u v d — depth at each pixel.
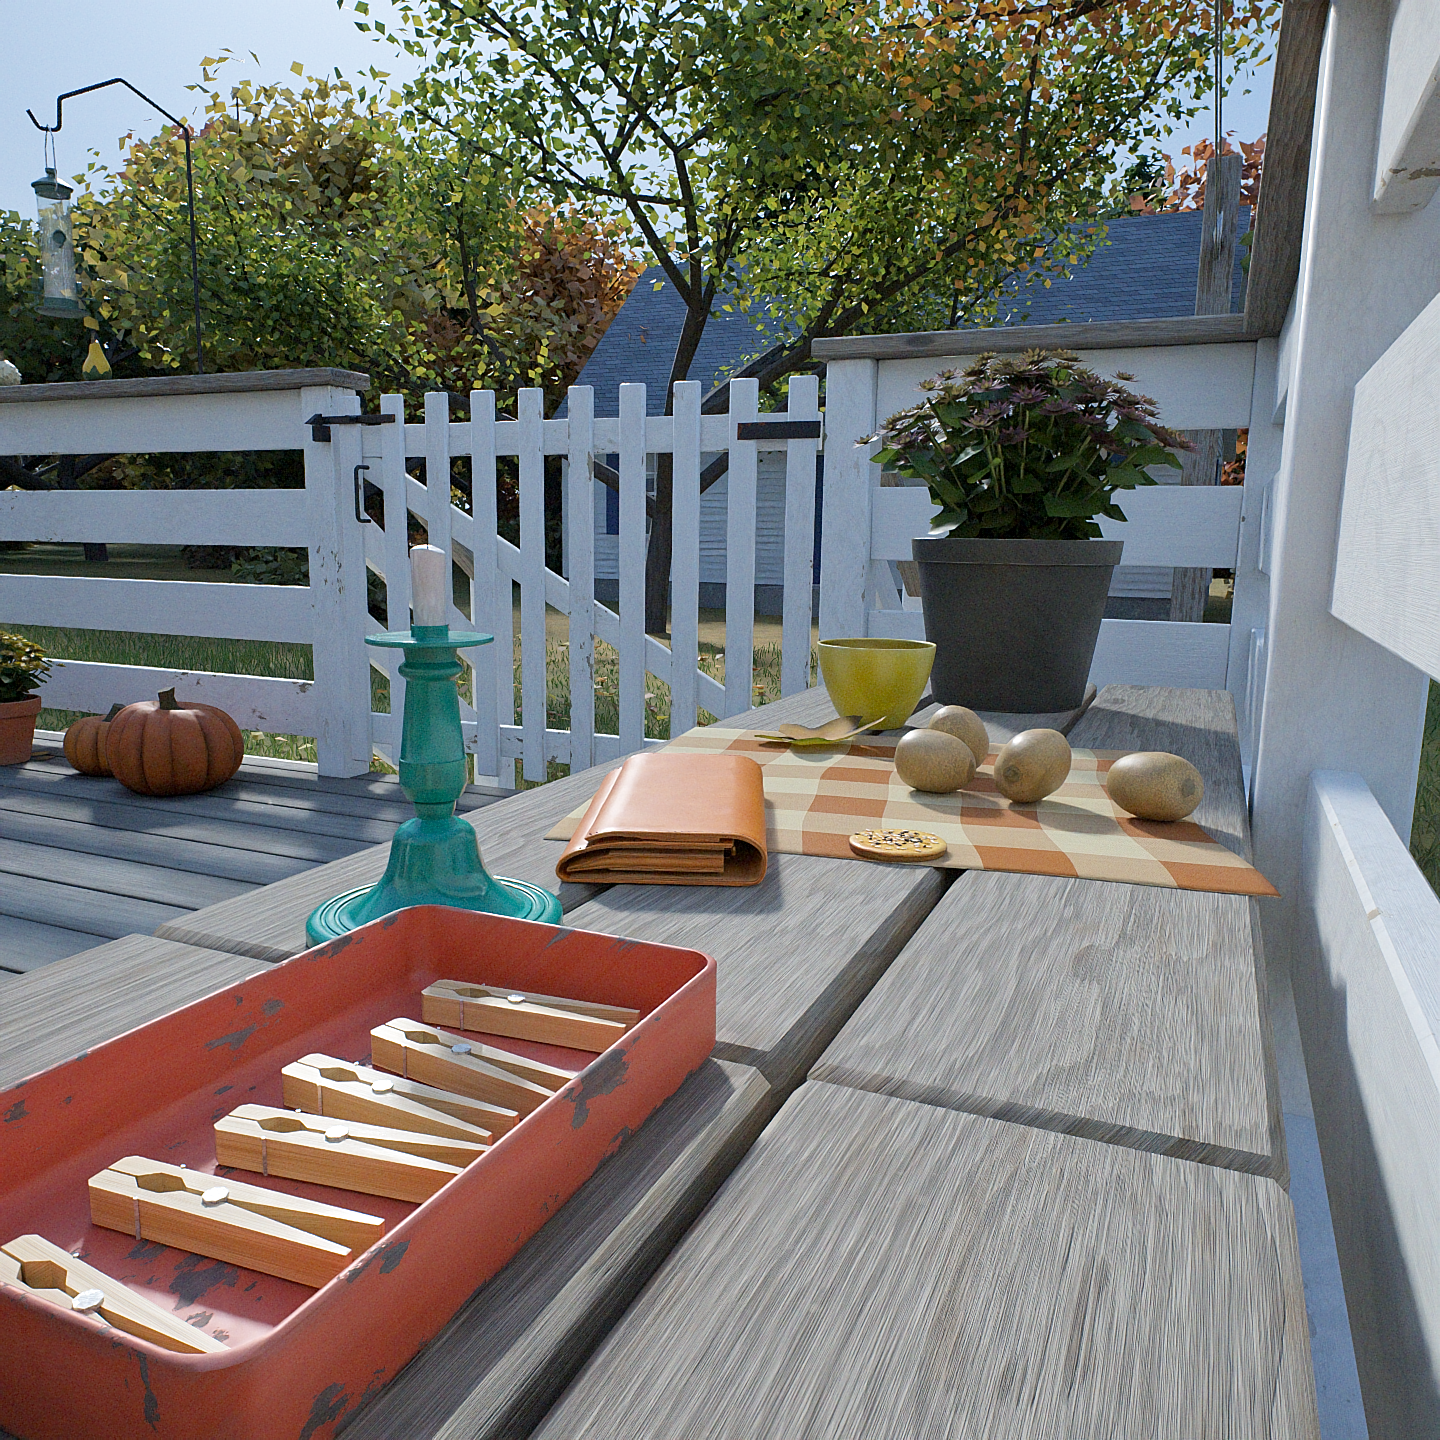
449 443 2.504
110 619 3.060
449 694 0.441
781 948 0.447
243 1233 0.242
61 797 2.532
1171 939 0.463
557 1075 0.312
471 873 0.448
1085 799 0.708
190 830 2.273
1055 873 0.549
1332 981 0.530
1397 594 0.445
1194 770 0.640
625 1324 0.233
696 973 0.354
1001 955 0.443
